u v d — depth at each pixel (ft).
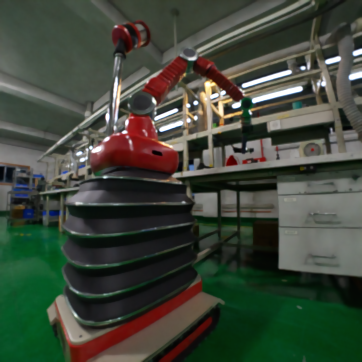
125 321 1.371
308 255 2.296
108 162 1.748
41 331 1.816
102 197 1.401
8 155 19.481
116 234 1.355
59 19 6.341
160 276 1.642
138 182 1.642
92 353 1.131
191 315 1.773
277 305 2.497
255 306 2.551
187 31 7.600
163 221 1.800
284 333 1.840
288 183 2.572
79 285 1.285
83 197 1.430
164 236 1.826
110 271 1.344
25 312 2.130
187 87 5.918
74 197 1.657
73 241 1.494
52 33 6.962
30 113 14.348
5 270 3.450
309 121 3.496
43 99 11.194
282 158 12.508
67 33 7.098
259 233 5.574
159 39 8.080
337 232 2.092
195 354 1.656
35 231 8.752
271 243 5.315
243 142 2.931
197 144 6.310
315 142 2.768
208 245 6.802
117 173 1.596
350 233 1.985
